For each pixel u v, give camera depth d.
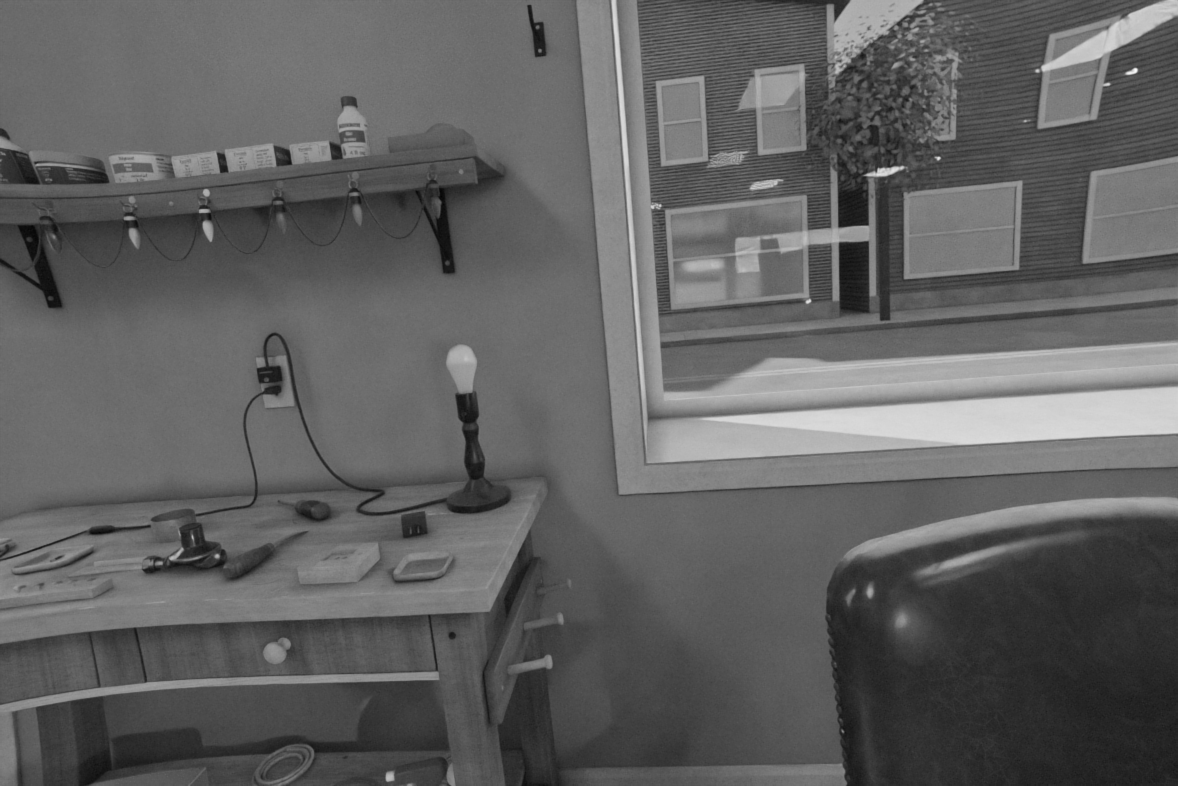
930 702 0.639
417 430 1.386
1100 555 0.674
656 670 1.448
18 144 1.337
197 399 1.414
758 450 1.379
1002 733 0.639
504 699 0.992
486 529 1.087
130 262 1.366
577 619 1.440
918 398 1.716
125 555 1.124
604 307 1.293
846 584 0.679
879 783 0.651
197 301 1.371
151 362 1.407
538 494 1.262
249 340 1.378
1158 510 0.708
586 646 1.451
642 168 1.662
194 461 1.444
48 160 1.158
